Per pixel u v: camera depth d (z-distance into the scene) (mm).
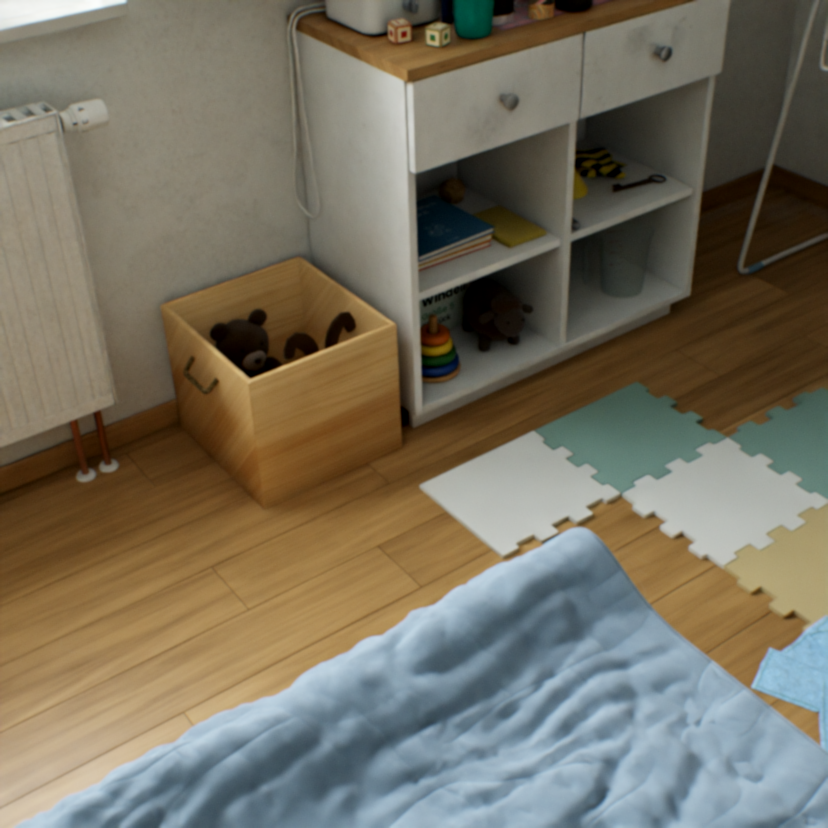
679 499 2379
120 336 2477
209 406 2448
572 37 2288
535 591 1293
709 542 2276
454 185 2676
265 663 2076
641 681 1238
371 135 2282
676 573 2226
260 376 2247
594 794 1128
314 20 2330
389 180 2288
